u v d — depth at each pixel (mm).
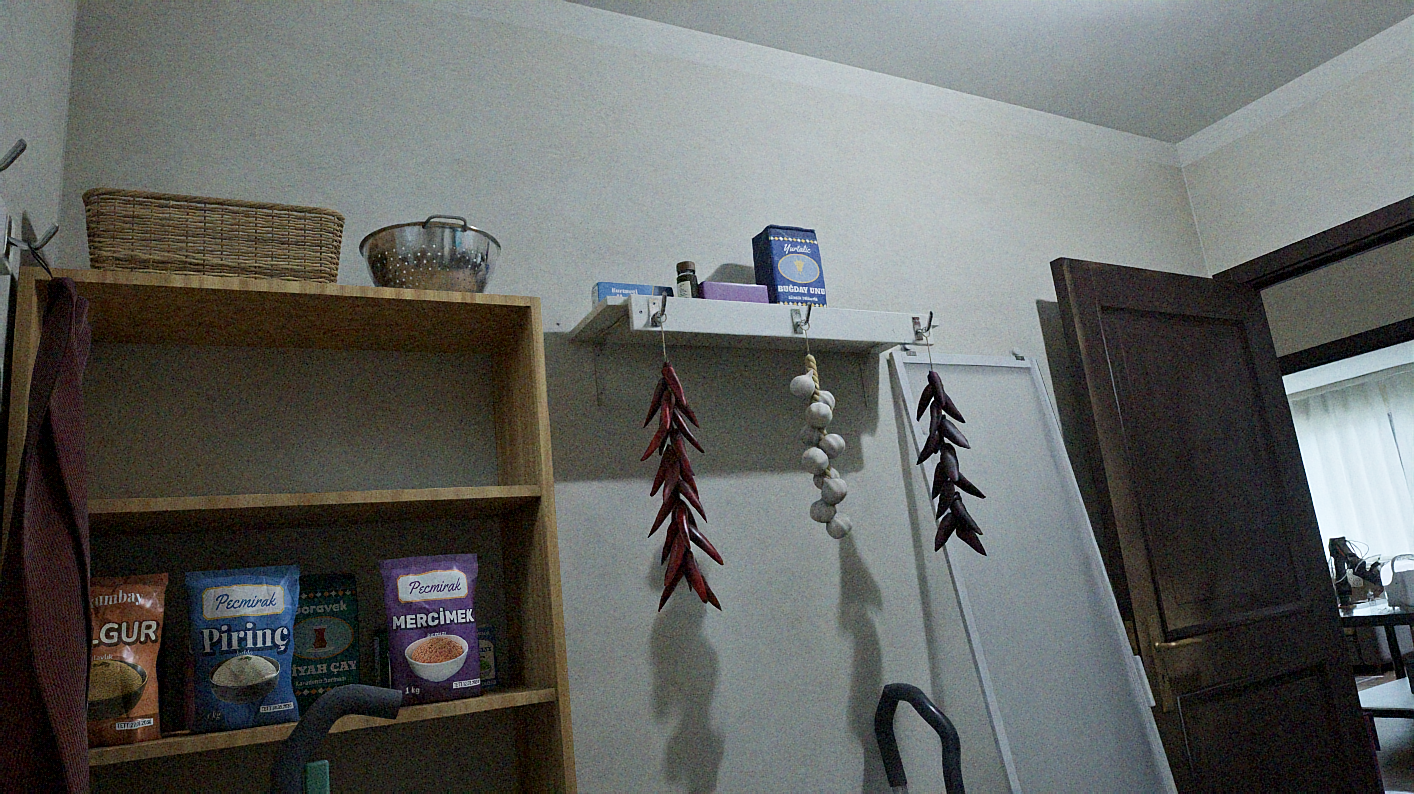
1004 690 1945
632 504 1804
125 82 1549
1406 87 2449
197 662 1197
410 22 1837
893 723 1963
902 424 2186
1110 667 2113
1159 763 2061
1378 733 5219
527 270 1823
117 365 1420
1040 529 2191
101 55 1541
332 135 1702
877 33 2284
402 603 1333
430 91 1820
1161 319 2561
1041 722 1955
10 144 1140
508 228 1827
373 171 1723
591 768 1636
